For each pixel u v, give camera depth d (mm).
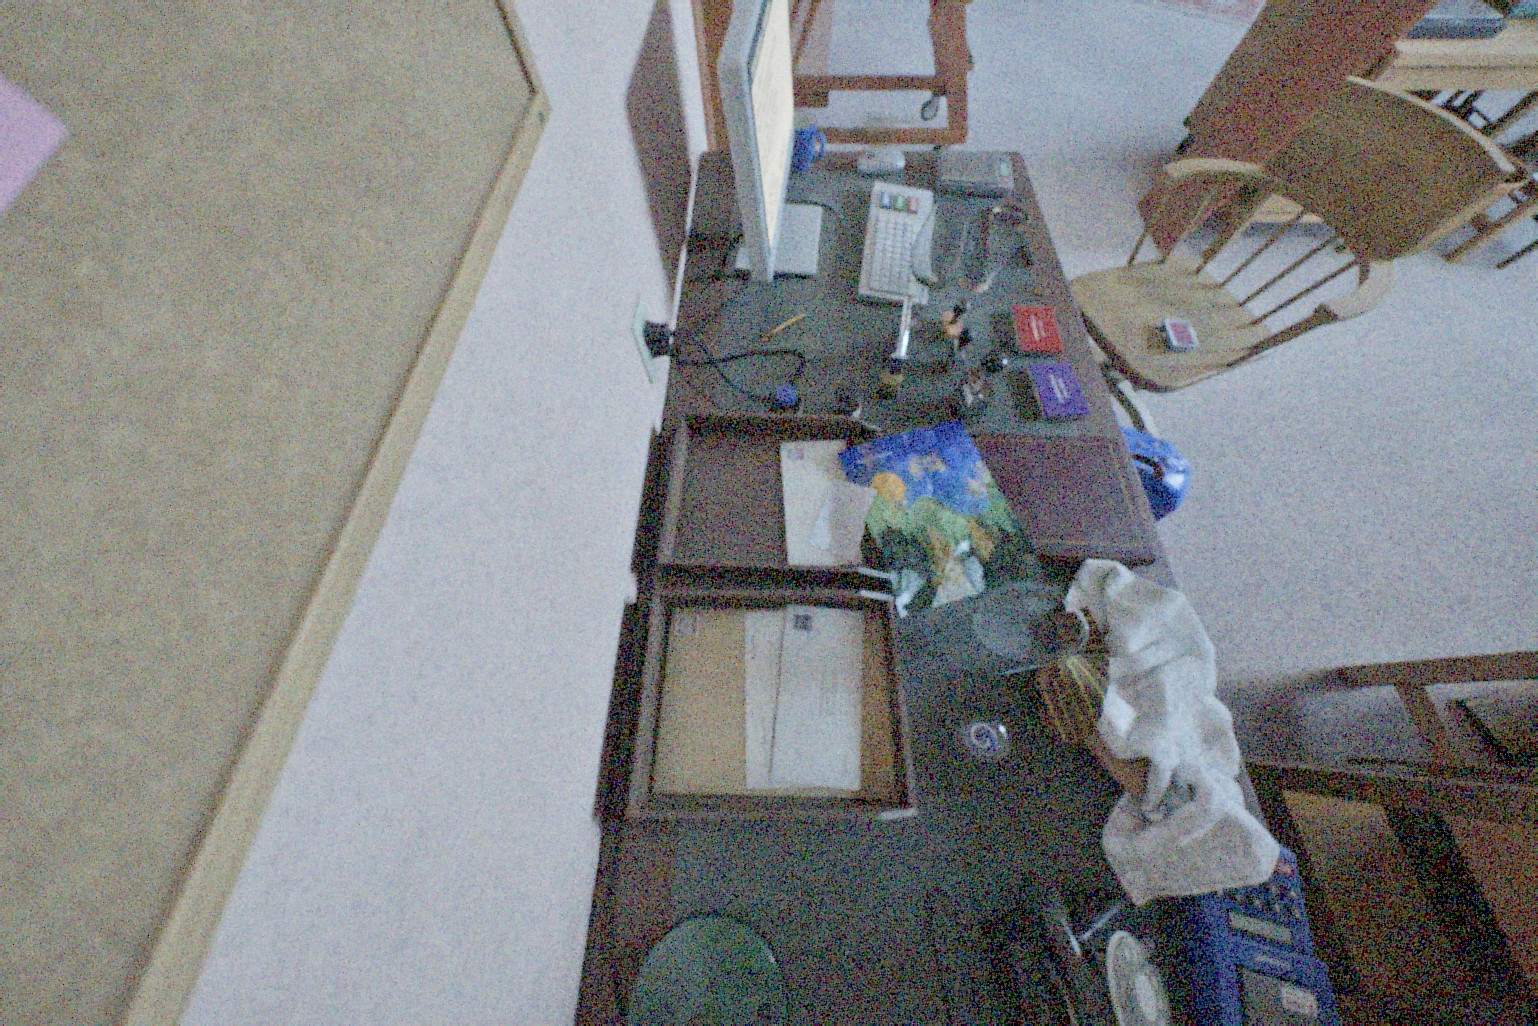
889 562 666
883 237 976
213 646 159
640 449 695
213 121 156
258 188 170
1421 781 703
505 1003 361
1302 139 1090
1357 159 1049
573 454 466
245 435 167
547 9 400
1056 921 437
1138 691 590
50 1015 124
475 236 284
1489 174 872
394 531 248
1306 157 1104
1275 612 1396
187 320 150
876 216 1013
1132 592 656
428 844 277
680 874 538
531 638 391
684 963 490
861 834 553
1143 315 1286
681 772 575
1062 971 421
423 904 273
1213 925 487
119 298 135
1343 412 1704
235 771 162
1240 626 1380
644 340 684
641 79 670
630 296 636
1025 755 587
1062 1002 430
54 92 122
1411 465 1607
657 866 542
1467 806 656
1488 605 1400
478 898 325
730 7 1721
